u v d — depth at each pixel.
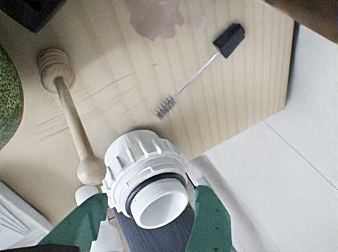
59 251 0.086
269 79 0.308
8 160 0.227
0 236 0.264
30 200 0.264
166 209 0.260
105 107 0.236
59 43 0.188
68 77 0.177
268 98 0.329
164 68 0.238
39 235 0.288
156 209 0.261
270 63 0.292
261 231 0.763
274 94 0.329
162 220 0.253
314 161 0.379
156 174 0.230
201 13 0.221
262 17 0.250
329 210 0.401
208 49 0.246
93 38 0.196
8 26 0.168
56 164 0.251
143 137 0.260
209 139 0.328
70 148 0.247
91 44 0.198
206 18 0.225
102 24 0.193
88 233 0.108
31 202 0.266
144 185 0.225
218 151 0.775
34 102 0.206
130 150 0.235
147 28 0.208
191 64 0.248
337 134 0.313
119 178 0.232
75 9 0.179
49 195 0.271
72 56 0.197
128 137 0.259
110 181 0.237
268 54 0.283
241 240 1.059
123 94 0.236
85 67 0.207
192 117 0.291
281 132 0.423
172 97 0.262
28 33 0.176
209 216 0.101
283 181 0.495
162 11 0.205
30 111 0.209
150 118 0.266
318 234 0.466
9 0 0.136
